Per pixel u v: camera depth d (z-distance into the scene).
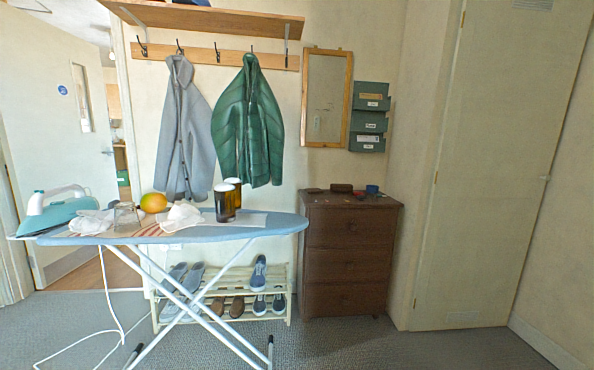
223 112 1.209
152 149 1.391
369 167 1.571
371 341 1.322
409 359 1.222
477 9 1.020
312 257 1.292
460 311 1.395
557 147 1.236
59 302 1.523
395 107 1.486
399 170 1.425
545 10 1.052
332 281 1.350
